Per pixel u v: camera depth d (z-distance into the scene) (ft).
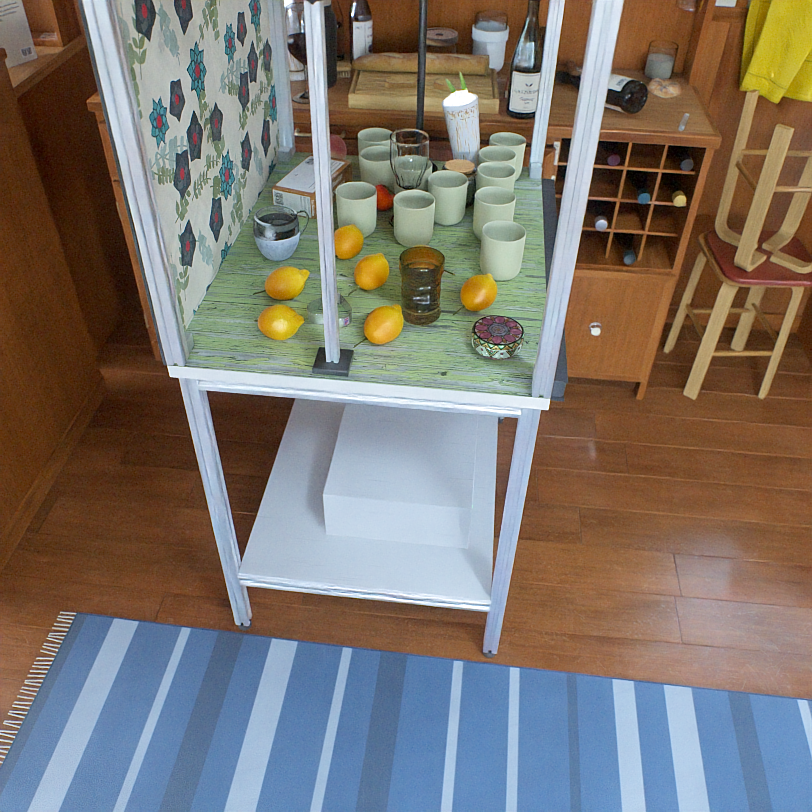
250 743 5.367
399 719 5.518
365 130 5.920
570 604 6.275
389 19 7.254
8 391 6.342
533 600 6.298
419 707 5.588
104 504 6.969
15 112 6.095
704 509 7.049
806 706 5.627
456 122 5.588
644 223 7.058
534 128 5.874
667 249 7.350
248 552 5.686
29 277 6.510
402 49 7.422
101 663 5.794
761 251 7.492
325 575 5.548
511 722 5.514
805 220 8.212
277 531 5.836
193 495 7.070
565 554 6.647
